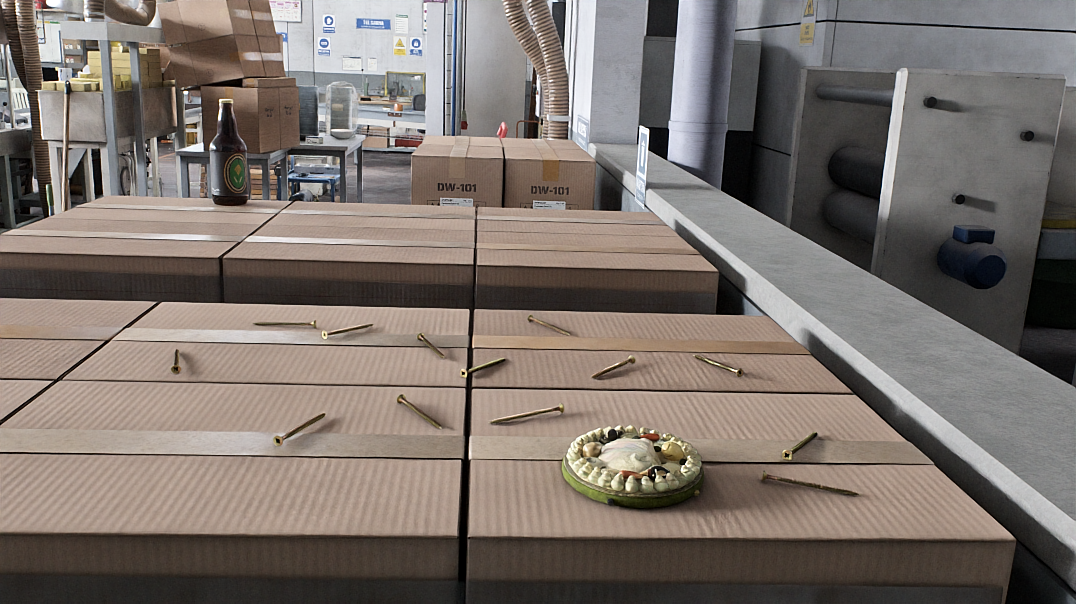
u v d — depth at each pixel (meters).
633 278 1.520
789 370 1.032
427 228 1.793
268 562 0.644
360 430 0.818
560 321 1.189
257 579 0.647
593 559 0.657
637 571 0.662
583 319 1.203
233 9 5.439
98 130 4.783
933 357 1.086
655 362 1.039
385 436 0.805
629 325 1.184
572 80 4.580
